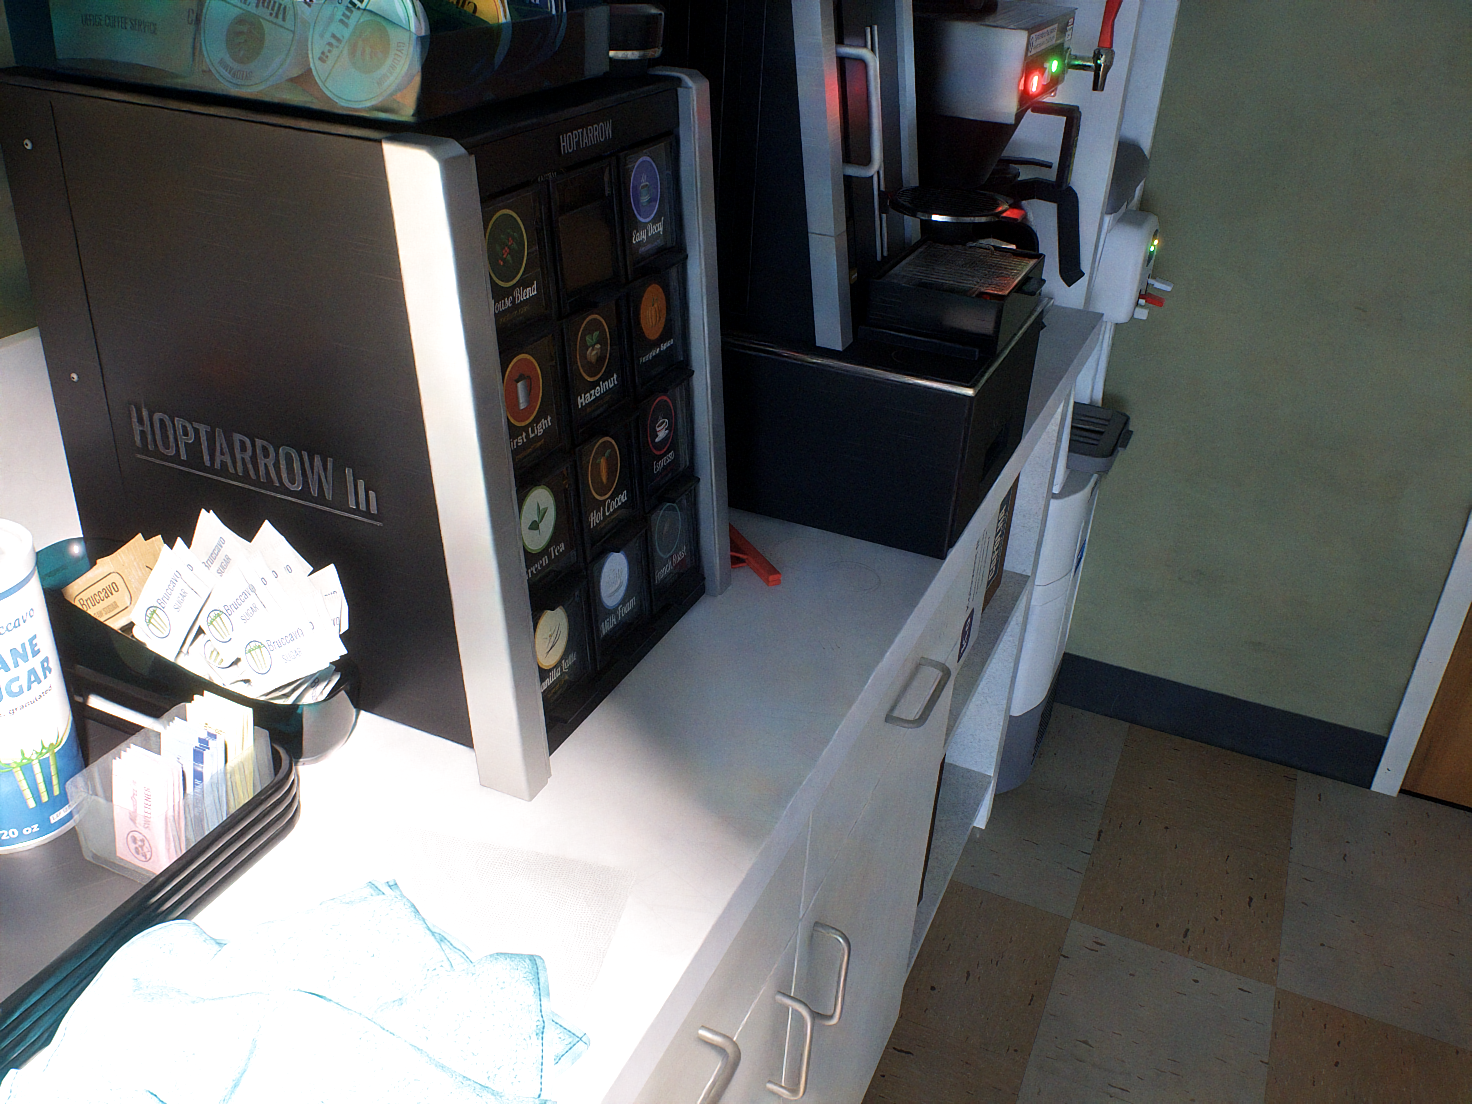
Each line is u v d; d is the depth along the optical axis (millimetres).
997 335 1065
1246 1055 1794
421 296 670
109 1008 567
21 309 953
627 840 779
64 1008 628
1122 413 2125
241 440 809
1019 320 1137
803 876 982
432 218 647
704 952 719
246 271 747
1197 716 2422
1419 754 2278
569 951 699
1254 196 2006
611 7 814
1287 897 2076
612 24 814
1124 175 1807
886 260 1179
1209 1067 1773
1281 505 2193
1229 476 2209
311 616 779
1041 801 2257
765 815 806
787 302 1079
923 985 1877
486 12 707
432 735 859
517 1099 595
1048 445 1826
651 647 955
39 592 703
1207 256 2072
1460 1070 1787
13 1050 604
